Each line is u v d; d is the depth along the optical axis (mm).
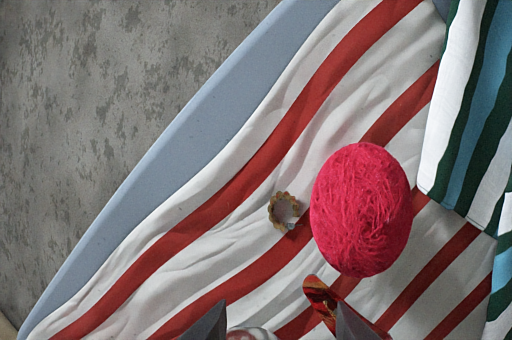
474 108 178
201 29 1027
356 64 192
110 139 1114
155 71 1061
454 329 217
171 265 225
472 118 180
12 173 1181
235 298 225
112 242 228
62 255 1219
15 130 1145
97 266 233
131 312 235
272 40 196
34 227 1212
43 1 1045
